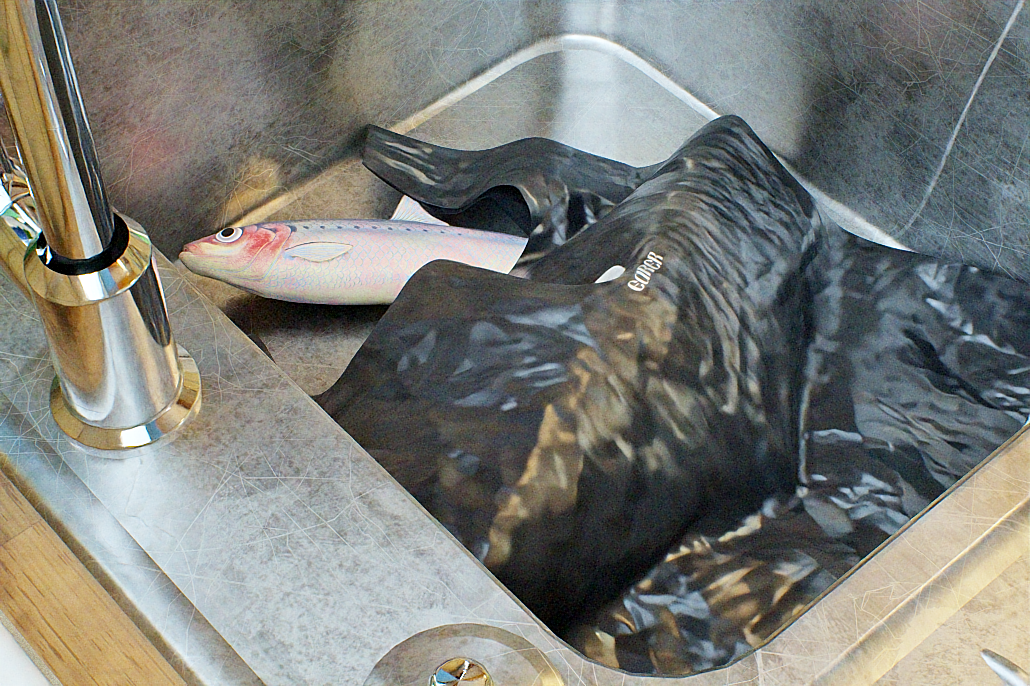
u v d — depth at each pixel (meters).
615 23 1.078
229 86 0.949
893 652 0.622
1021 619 0.631
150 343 0.647
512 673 0.606
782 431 0.876
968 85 0.892
